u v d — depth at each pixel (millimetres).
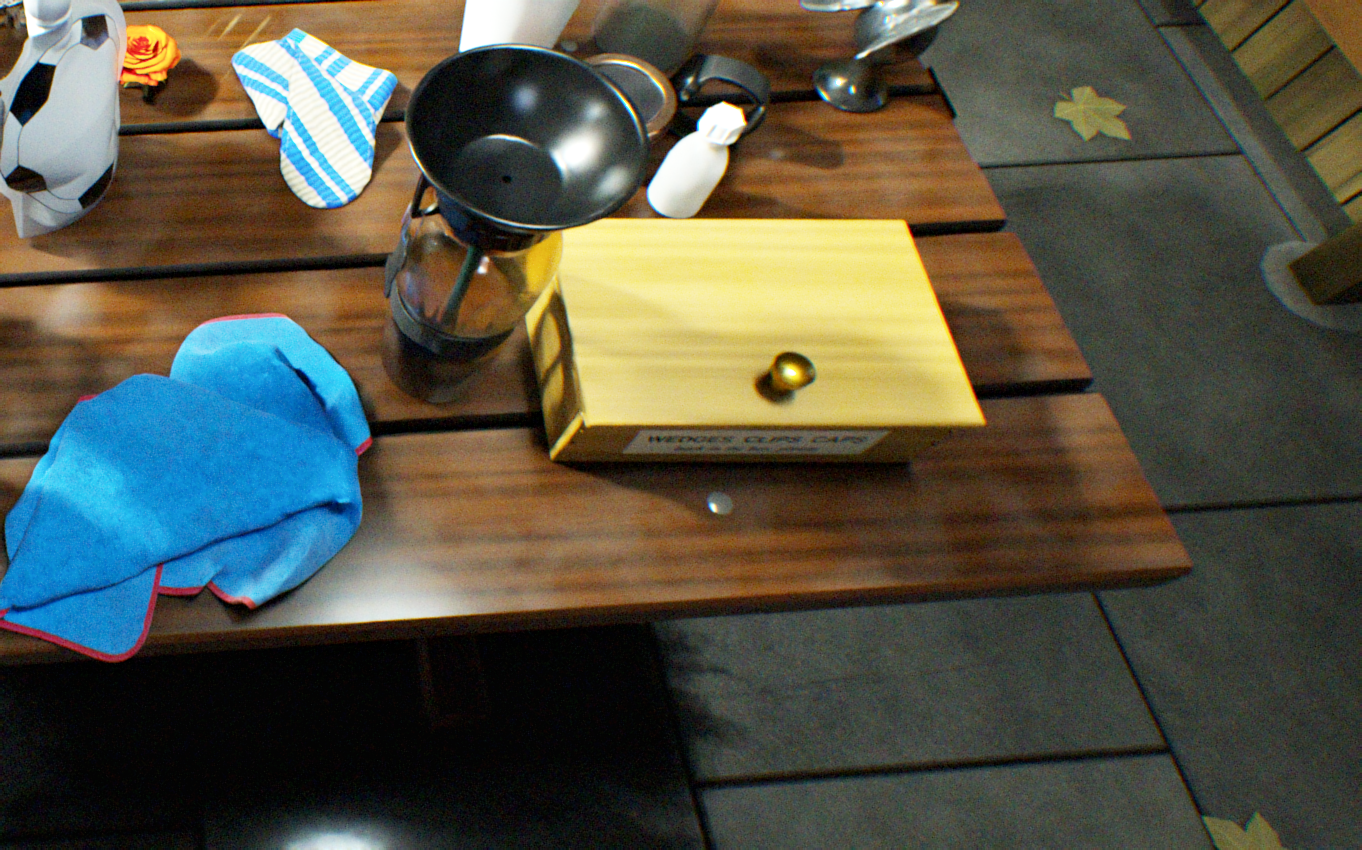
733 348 655
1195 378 1591
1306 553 1462
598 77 549
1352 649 1400
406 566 662
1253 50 1787
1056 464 696
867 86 831
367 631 650
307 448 667
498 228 518
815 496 685
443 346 639
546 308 704
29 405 714
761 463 696
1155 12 1953
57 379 724
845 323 664
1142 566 663
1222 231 1719
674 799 1309
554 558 665
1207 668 1387
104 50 715
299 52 831
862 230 698
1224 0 1829
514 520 676
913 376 646
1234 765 1330
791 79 855
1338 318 1636
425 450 699
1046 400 718
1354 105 1645
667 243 692
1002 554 667
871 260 686
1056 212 1736
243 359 709
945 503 683
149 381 694
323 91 815
